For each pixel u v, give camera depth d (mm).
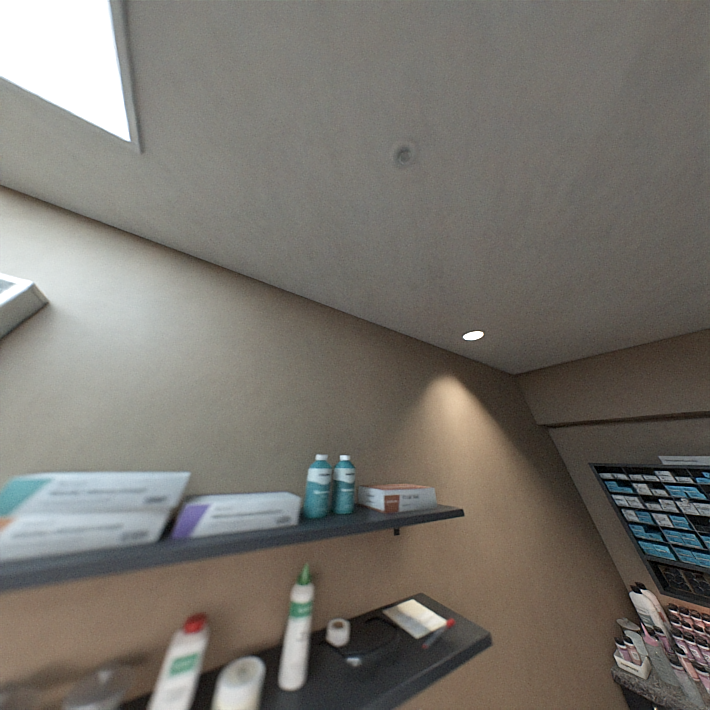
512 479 1322
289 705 398
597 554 1382
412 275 1034
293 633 465
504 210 757
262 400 798
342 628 551
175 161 649
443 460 1109
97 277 724
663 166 636
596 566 1315
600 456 1647
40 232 705
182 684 365
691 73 484
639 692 913
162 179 693
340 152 622
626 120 552
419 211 766
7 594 394
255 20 436
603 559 1388
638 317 1294
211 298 900
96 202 761
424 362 1474
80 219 790
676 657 1055
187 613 482
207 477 613
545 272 1001
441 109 541
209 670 459
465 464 1177
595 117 548
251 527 482
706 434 1342
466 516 1006
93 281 712
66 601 418
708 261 928
